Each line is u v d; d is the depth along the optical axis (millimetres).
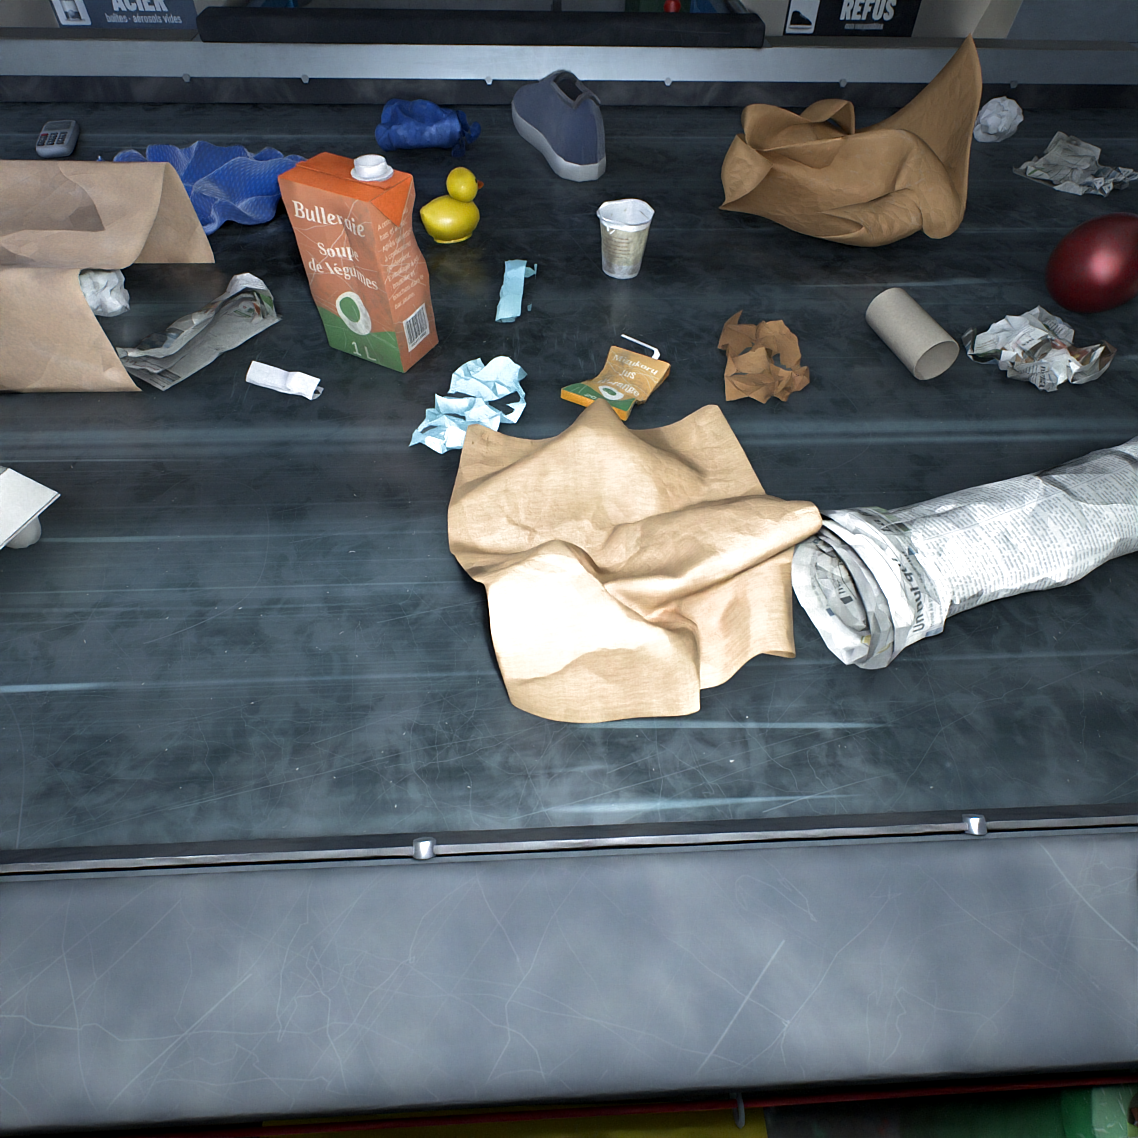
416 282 598
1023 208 892
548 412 608
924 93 904
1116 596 490
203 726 413
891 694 437
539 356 662
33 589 475
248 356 652
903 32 1472
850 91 1102
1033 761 410
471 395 621
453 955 250
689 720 422
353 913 258
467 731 415
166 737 408
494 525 507
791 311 722
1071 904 265
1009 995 245
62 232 622
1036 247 824
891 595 398
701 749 410
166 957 248
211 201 797
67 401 604
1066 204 902
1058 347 659
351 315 613
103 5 1376
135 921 255
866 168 855
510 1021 238
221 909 258
